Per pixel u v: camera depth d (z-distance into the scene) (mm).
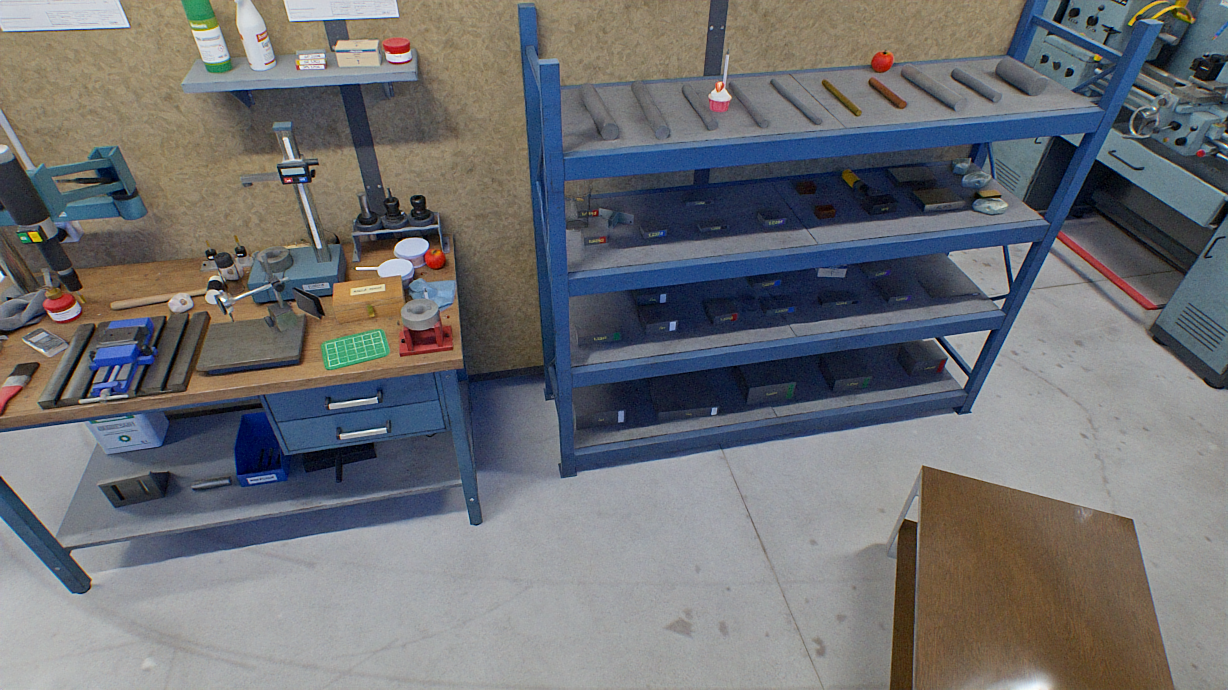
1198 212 3149
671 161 1999
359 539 2580
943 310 2751
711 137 2032
